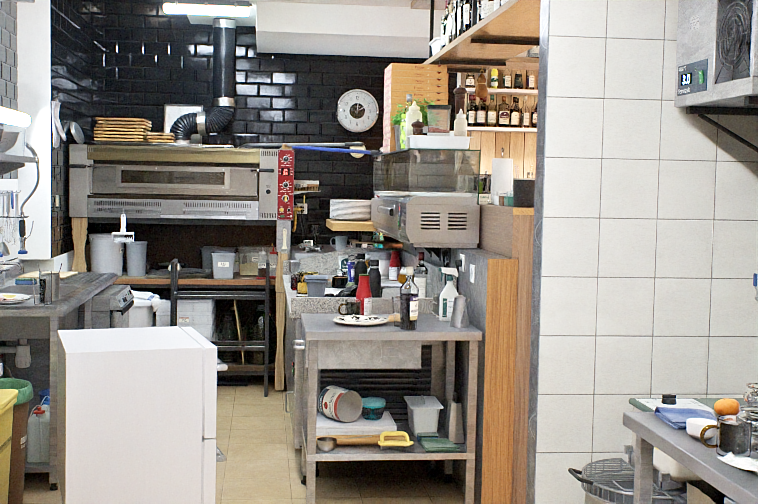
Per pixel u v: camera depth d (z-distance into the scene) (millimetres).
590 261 3393
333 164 8091
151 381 3948
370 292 4939
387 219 5812
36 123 6331
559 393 3409
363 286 4922
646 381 3441
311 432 4451
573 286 3391
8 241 6111
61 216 6723
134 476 3948
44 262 6496
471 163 5250
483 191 5308
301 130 8042
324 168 8082
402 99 5817
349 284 6054
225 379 7544
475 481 4645
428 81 5824
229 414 6450
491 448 4508
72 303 5003
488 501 4522
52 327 4782
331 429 4651
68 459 3854
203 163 7001
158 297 6754
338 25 6893
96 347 3962
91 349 3914
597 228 3388
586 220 3382
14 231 6093
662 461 3070
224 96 7582
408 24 6947
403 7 6936
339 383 5087
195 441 4026
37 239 6376
